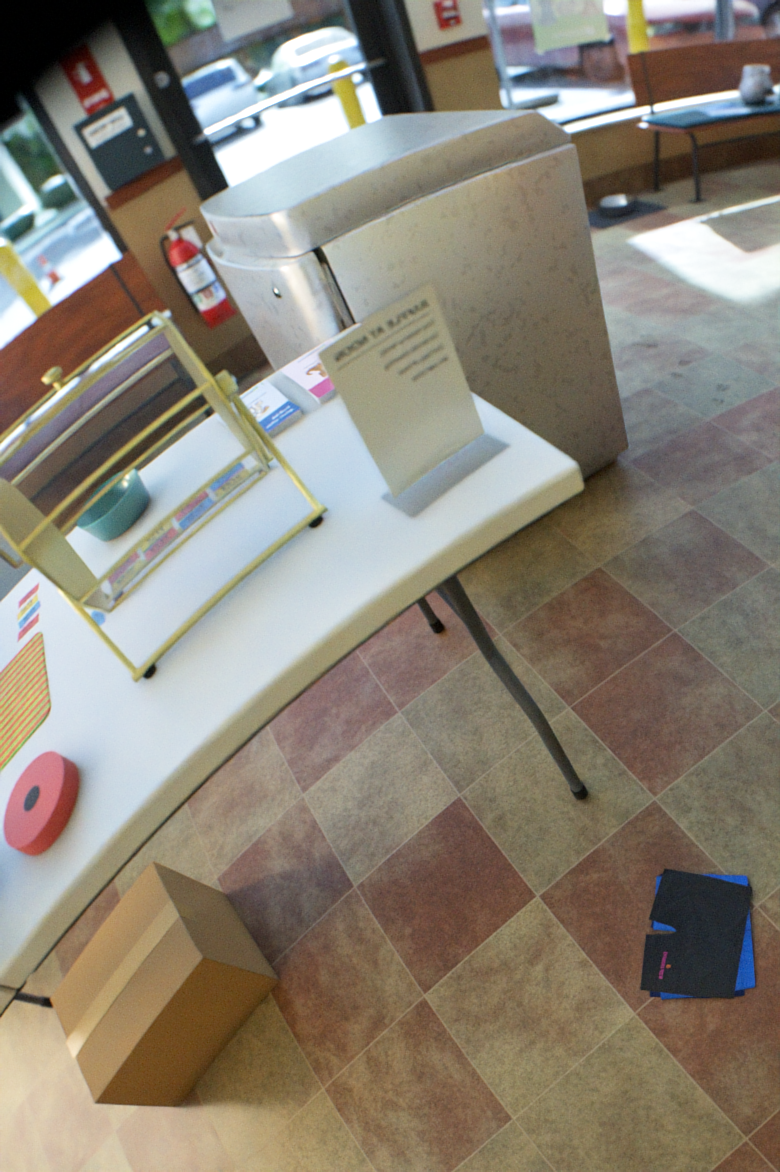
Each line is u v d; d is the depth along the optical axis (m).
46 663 0.588
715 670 1.413
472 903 1.250
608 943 1.226
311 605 0.584
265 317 0.847
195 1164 1.065
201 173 1.218
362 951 1.218
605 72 3.921
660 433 1.692
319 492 0.647
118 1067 0.898
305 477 0.660
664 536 1.547
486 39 1.410
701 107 2.095
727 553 1.525
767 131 2.549
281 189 0.671
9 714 0.562
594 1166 1.099
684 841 1.289
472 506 0.620
